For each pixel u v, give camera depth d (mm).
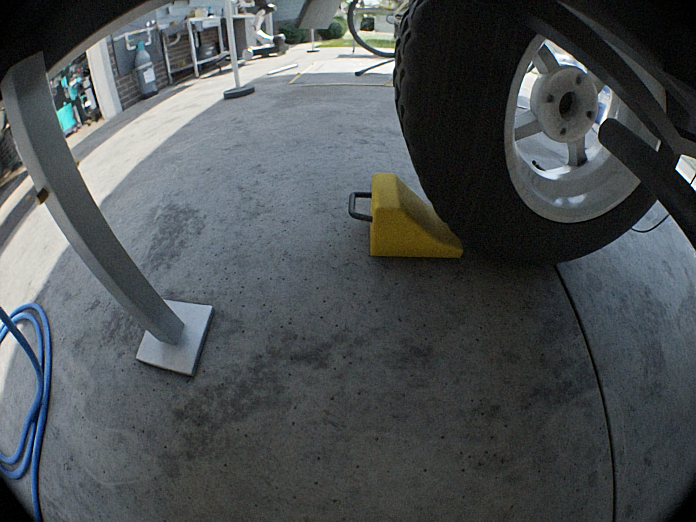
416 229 426
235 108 1183
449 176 317
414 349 358
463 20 179
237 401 298
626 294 396
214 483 215
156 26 1842
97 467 171
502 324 379
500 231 378
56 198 131
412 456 255
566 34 94
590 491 158
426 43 208
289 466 245
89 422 219
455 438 267
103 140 1219
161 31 1995
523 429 260
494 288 428
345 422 288
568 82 268
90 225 179
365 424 287
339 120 963
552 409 271
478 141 280
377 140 827
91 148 1155
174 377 309
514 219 364
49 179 118
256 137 868
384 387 321
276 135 870
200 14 2192
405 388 319
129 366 307
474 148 286
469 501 203
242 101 1279
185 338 344
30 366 234
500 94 237
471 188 326
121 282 229
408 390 317
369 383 325
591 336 343
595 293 407
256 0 2716
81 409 228
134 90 2000
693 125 163
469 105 246
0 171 1886
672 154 205
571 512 146
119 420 241
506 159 299
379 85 1438
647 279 420
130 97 1975
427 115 265
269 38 3227
